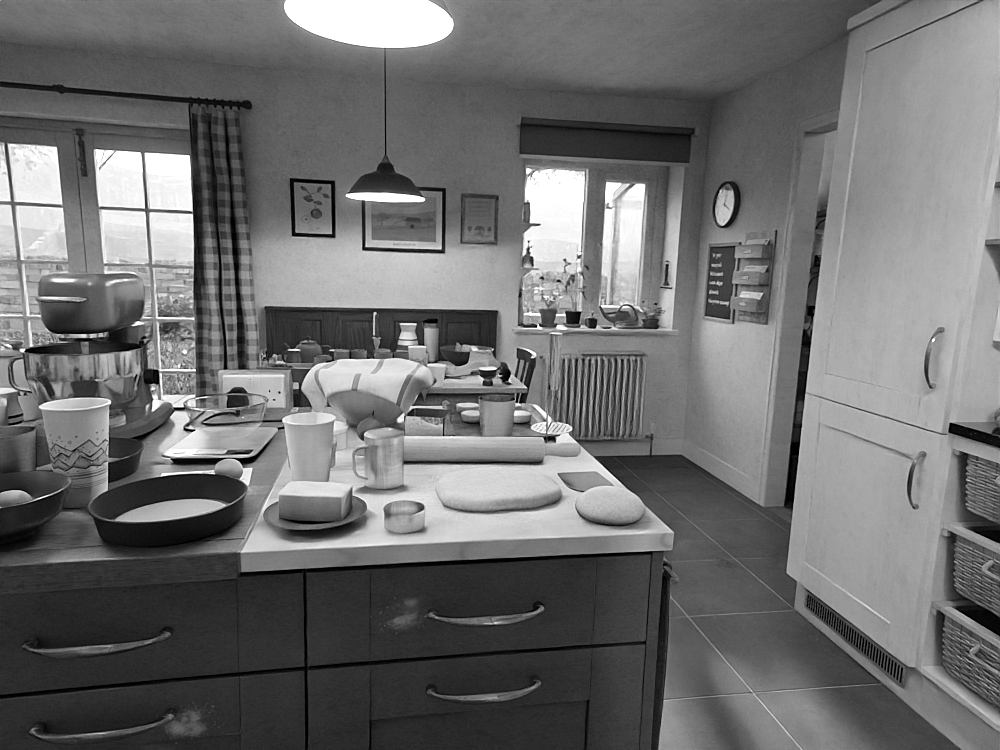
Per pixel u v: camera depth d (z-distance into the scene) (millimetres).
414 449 1262
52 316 1273
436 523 983
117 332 1495
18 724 890
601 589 1005
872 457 2122
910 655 1976
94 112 3732
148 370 1558
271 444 1380
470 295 4266
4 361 1477
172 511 995
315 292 4099
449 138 4075
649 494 3851
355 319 4124
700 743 1848
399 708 981
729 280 4063
